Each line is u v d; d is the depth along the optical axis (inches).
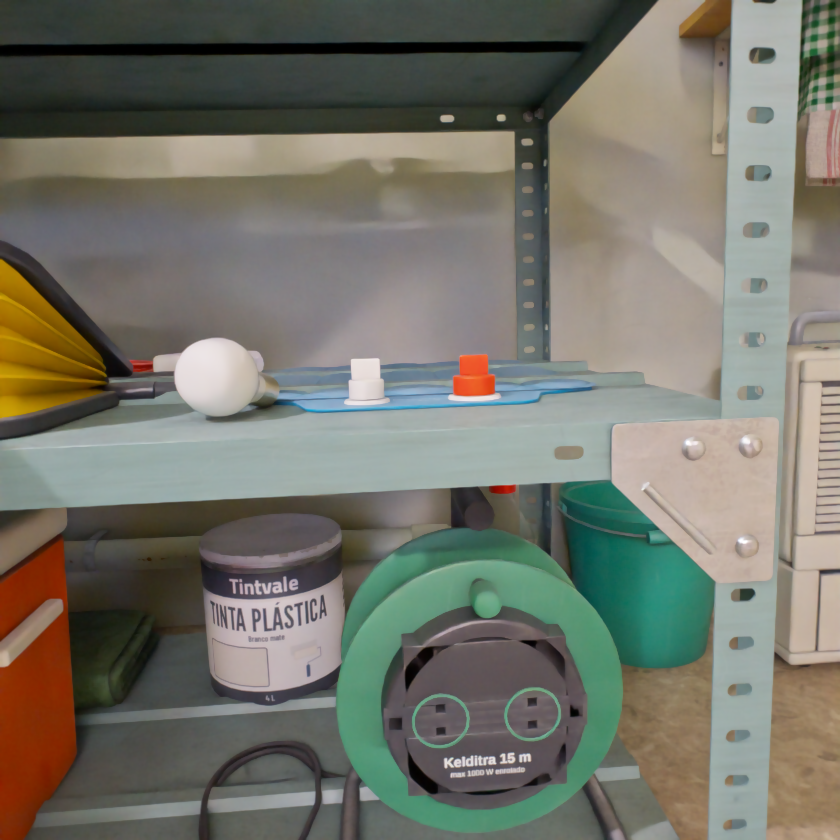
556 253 45.16
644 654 39.05
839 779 29.57
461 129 37.44
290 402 21.83
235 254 43.66
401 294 44.78
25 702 24.72
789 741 32.26
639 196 45.03
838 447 36.43
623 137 44.42
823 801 28.30
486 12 25.97
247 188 43.15
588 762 22.64
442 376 27.91
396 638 21.60
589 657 22.17
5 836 23.22
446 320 45.24
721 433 16.65
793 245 46.26
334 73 31.87
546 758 21.47
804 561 37.14
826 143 35.26
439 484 16.48
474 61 30.95
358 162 43.43
